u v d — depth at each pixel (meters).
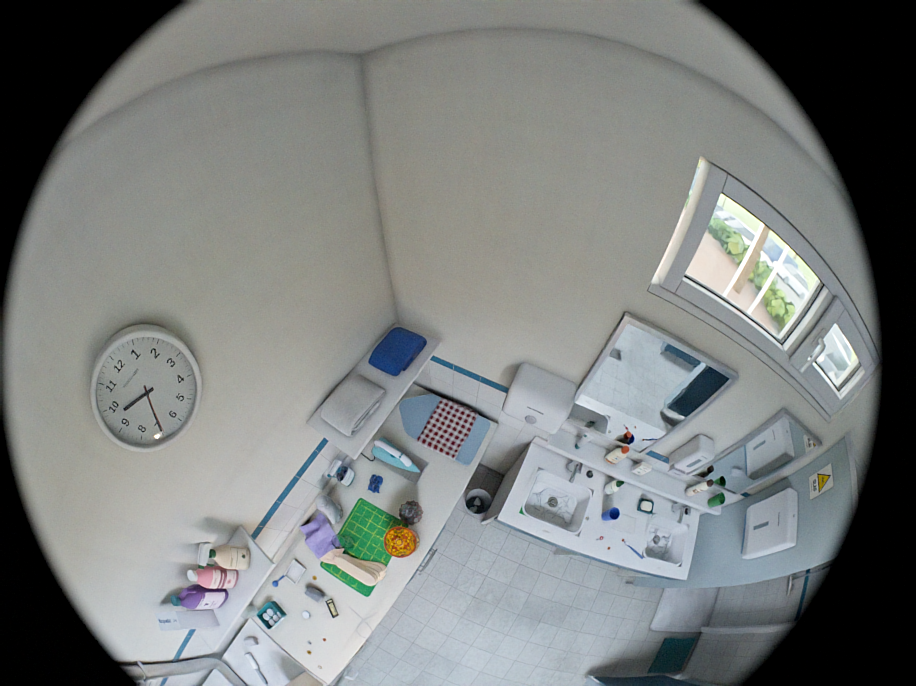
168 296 0.348
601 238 0.547
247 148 0.353
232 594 0.511
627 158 0.369
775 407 0.403
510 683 0.926
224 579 0.495
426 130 0.549
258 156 0.388
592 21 0.126
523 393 0.954
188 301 0.399
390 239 0.925
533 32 0.232
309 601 0.841
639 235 0.480
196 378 0.442
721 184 0.258
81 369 0.171
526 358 1.013
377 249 0.931
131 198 0.181
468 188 0.639
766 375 0.398
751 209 0.231
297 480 0.979
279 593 0.839
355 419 0.886
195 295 0.411
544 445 1.390
